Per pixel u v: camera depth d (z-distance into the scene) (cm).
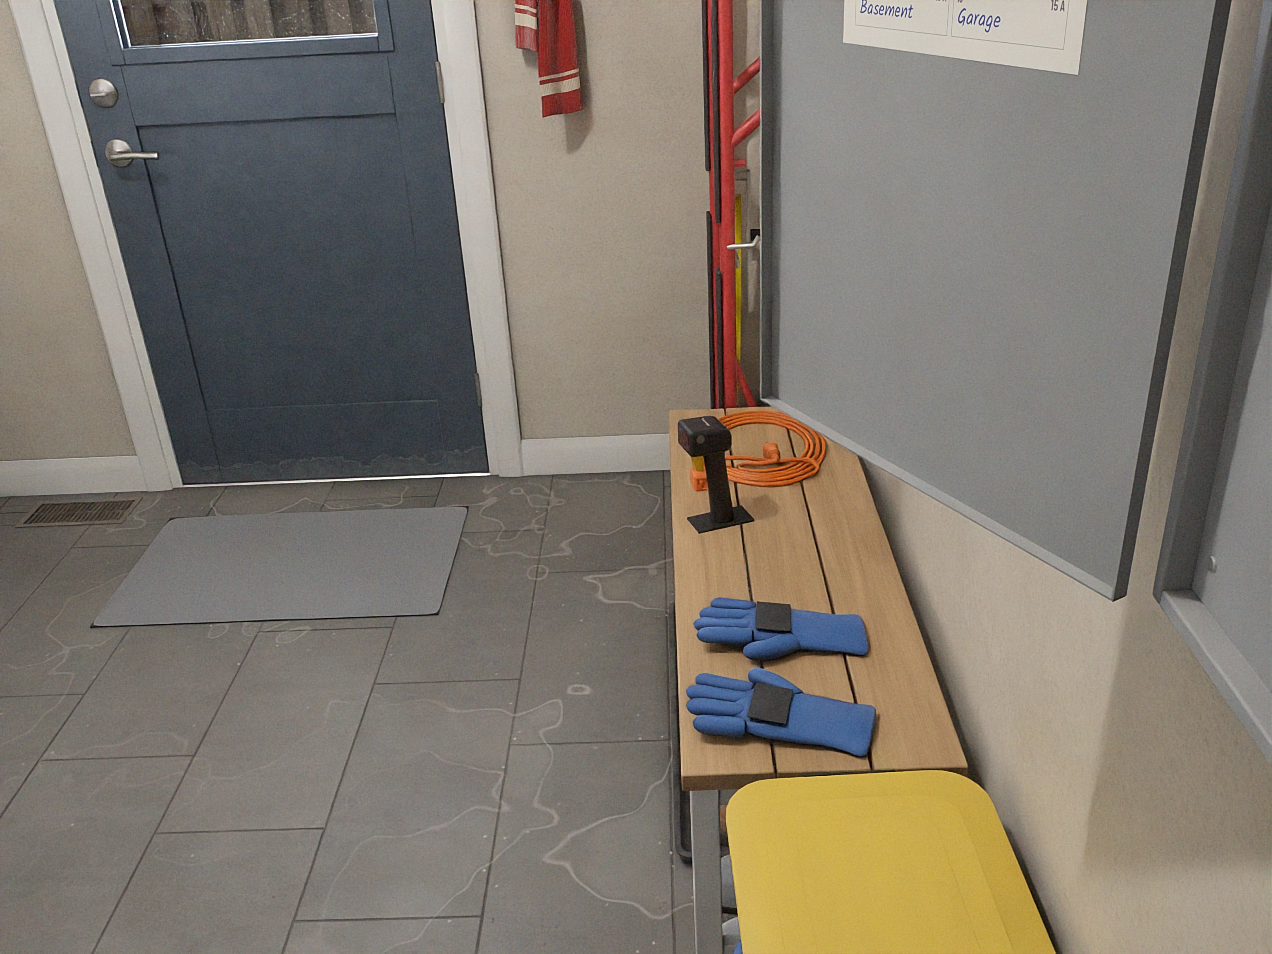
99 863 198.1
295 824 203.9
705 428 187.7
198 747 223.9
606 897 185.8
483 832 199.9
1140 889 96.5
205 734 227.3
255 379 308.4
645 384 306.5
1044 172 65.7
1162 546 67.0
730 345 242.0
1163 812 91.2
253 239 290.5
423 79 270.9
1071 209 64.8
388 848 197.7
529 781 210.6
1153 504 90.8
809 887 122.0
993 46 66.5
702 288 293.9
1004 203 69.0
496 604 262.6
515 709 229.2
